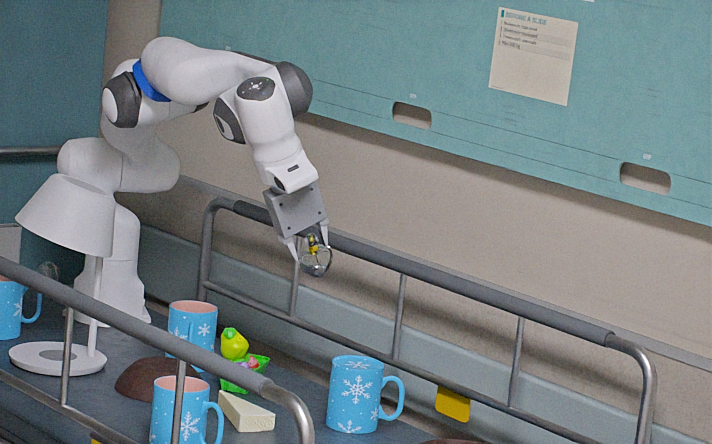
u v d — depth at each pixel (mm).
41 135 4424
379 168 3861
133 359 3798
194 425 3236
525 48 3484
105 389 3586
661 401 3335
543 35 3449
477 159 3588
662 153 3253
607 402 3430
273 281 4100
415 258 3788
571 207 3472
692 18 3193
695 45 3191
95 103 4502
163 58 3552
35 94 4389
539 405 3524
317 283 4026
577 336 3335
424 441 3483
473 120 3592
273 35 4031
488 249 3639
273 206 3355
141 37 4465
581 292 3465
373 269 3889
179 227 4389
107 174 3949
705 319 3254
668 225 3303
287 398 2745
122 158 3960
